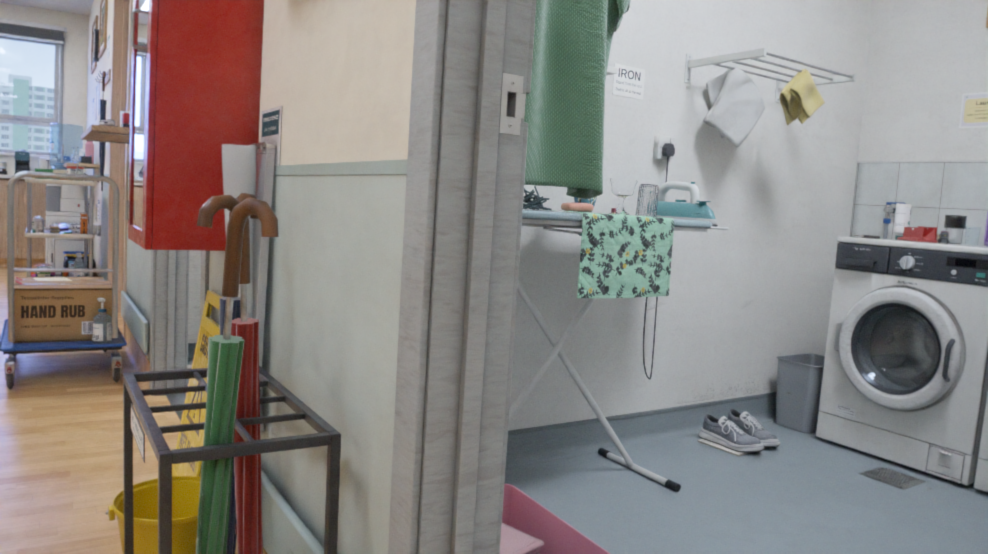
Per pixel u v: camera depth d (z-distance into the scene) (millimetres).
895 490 2426
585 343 2630
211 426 974
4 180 6673
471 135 901
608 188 2604
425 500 927
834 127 3296
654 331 2755
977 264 2424
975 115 2974
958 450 2477
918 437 2596
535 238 2456
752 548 1941
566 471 2447
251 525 1152
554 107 1579
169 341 3000
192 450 945
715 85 2800
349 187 1132
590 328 2635
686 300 2891
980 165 2958
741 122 2733
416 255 912
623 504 2195
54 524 1816
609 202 2614
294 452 1373
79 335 3167
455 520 945
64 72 7286
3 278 6122
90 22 7089
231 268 956
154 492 1622
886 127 3304
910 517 2200
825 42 3191
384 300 1020
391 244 1000
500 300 954
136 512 1583
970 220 2993
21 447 2319
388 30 1013
